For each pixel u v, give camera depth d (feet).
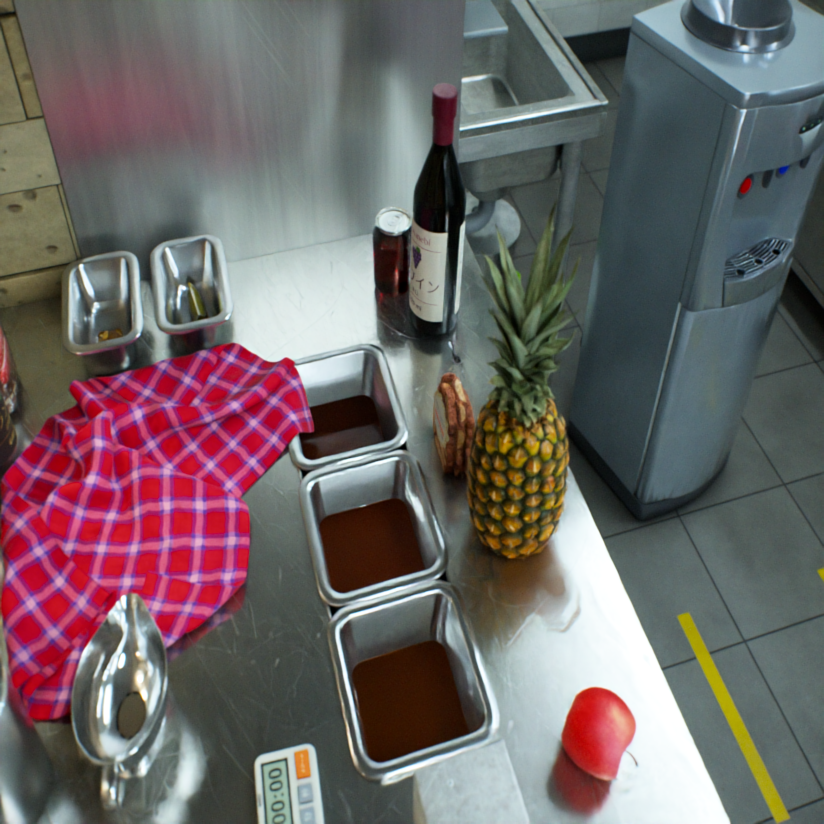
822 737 5.806
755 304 5.713
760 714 5.900
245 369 4.004
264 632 3.196
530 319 2.795
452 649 3.303
